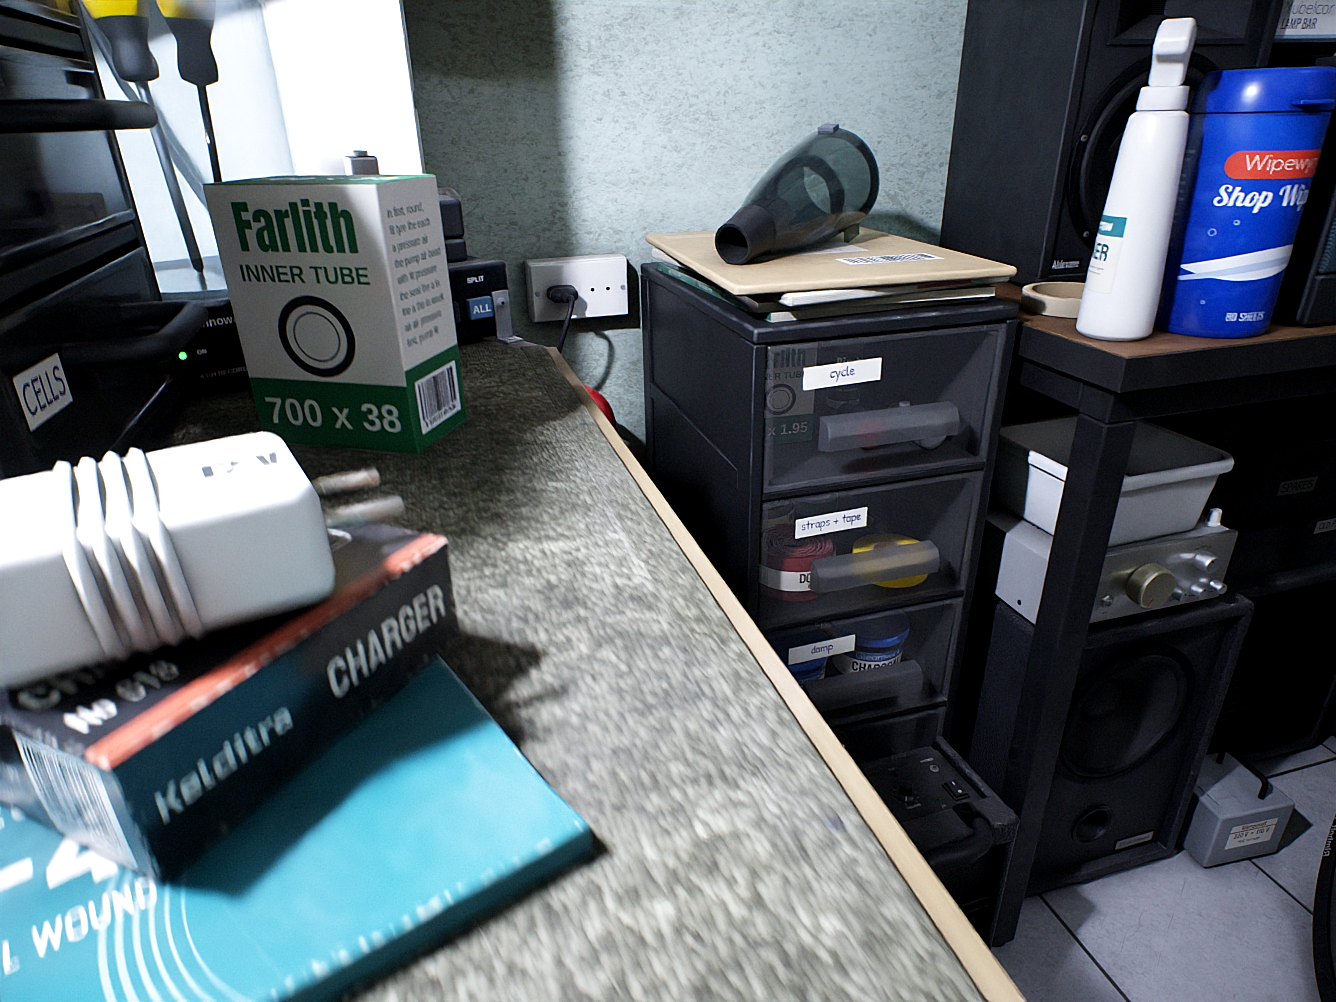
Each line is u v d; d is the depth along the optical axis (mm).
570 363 1065
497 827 155
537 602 239
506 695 201
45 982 129
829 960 136
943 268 731
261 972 129
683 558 261
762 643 225
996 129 924
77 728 139
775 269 746
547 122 942
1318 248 711
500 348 500
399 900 140
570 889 150
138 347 268
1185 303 714
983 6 928
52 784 144
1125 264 684
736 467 792
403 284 322
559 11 900
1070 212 854
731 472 802
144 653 158
